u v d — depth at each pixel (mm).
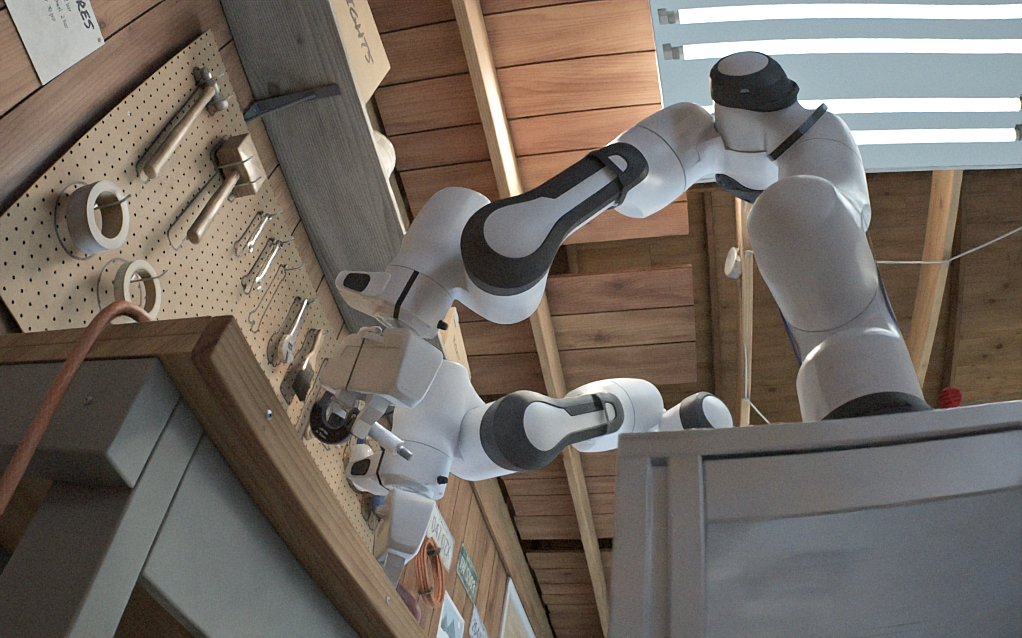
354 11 1632
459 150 2469
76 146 1026
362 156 1721
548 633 4589
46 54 969
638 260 4086
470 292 857
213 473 524
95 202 1076
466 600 2954
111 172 1117
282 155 1741
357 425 782
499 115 2262
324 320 1905
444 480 886
